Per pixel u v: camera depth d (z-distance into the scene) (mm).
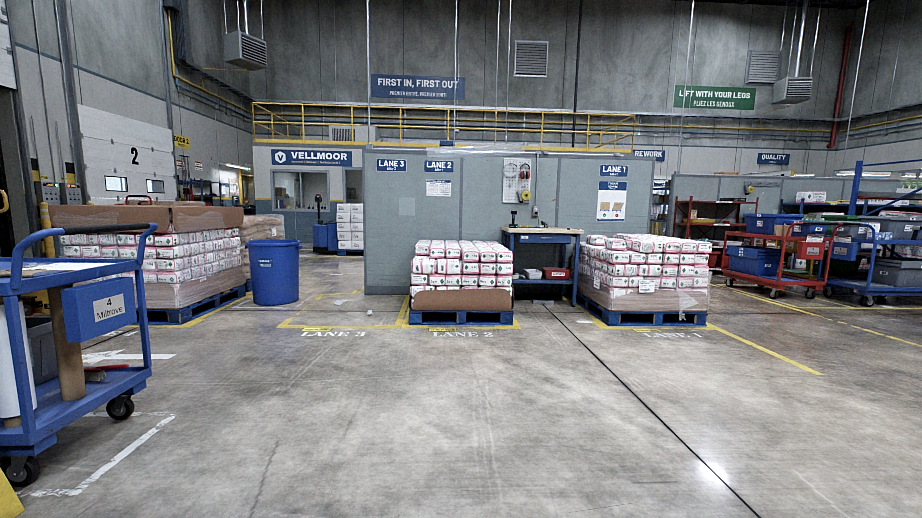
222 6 12440
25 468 1577
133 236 3577
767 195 7527
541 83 14732
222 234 4425
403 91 14522
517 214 5036
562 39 14548
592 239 4595
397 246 5017
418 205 4957
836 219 5718
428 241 4717
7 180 6569
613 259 3867
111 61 8313
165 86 9918
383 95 14506
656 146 15281
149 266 3618
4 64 6217
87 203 7588
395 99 14552
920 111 12903
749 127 15358
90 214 3497
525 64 14550
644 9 14543
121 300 1829
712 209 7512
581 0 13316
